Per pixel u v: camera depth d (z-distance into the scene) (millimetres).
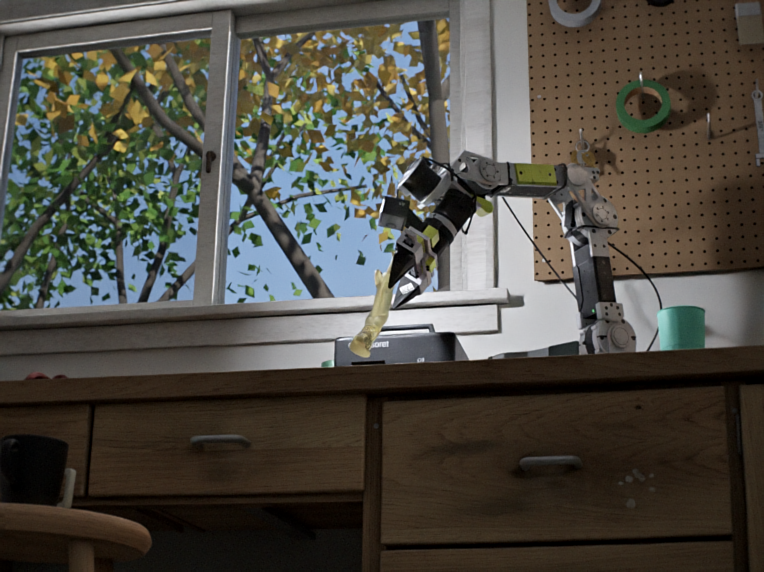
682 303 2615
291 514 2333
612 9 2831
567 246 2680
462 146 2869
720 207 2636
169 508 2098
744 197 2632
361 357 2388
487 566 1908
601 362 1945
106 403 2123
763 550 1830
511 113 2829
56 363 2873
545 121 2780
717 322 2587
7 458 1664
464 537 1929
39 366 2880
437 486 1963
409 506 1962
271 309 2759
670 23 2791
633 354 1938
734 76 2720
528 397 1977
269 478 2023
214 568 2647
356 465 2000
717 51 2746
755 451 1877
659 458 1905
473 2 2924
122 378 2104
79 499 2102
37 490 1688
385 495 1975
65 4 3170
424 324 2473
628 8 2824
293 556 2620
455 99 2966
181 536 2684
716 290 2608
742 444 1888
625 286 2651
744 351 1903
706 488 1876
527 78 2848
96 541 1671
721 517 1858
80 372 2853
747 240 2602
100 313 2843
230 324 2797
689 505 1873
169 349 2824
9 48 3242
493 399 1987
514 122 2821
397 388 2004
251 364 2772
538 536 1906
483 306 2688
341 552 2602
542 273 2673
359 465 1999
